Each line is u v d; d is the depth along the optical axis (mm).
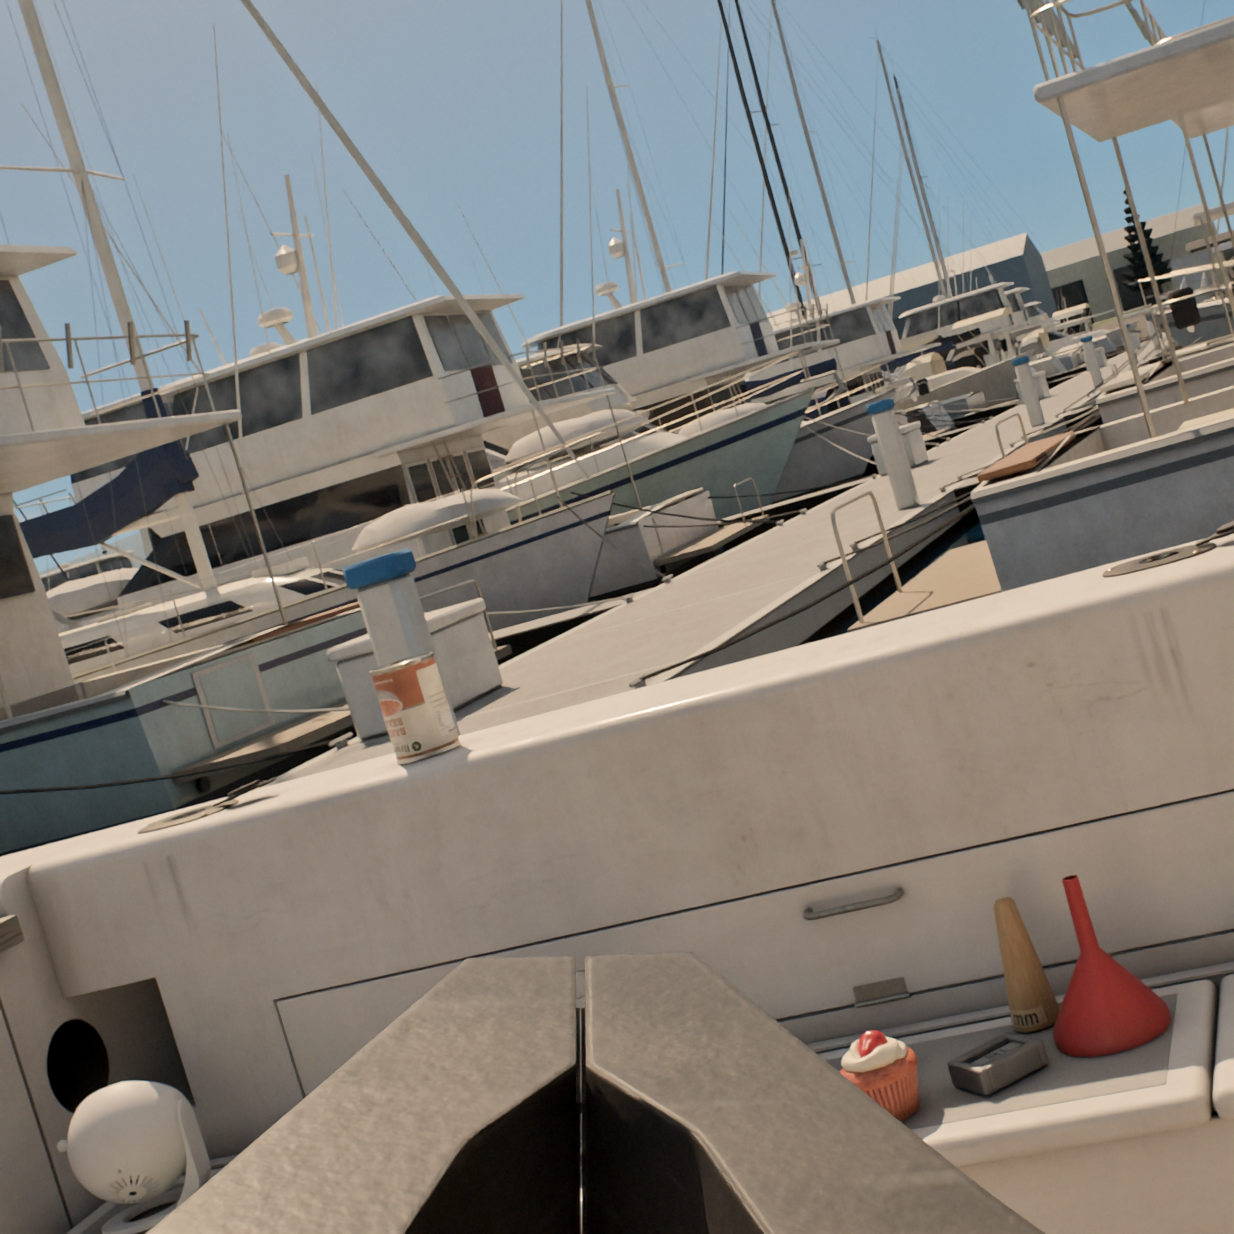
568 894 2050
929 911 1947
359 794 2100
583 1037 146
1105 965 1748
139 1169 1987
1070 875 1766
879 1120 124
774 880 1987
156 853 2176
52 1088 2179
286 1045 2166
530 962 151
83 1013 2261
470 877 2077
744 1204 114
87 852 2214
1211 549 1951
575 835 2038
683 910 2026
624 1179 130
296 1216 112
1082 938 1755
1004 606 1989
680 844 2009
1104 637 1865
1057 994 1925
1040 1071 1725
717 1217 119
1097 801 1888
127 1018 2333
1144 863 1883
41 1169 2130
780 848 1981
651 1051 135
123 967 2208
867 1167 118
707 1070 132
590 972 149
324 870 2123
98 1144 1982
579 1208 136
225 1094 2195
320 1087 128
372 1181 116
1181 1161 1610
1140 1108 1592
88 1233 2061
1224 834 1859
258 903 2150
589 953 2052
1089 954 1754
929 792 1931
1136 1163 1621
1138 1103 1596
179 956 2186
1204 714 1850
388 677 2135
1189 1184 1611
